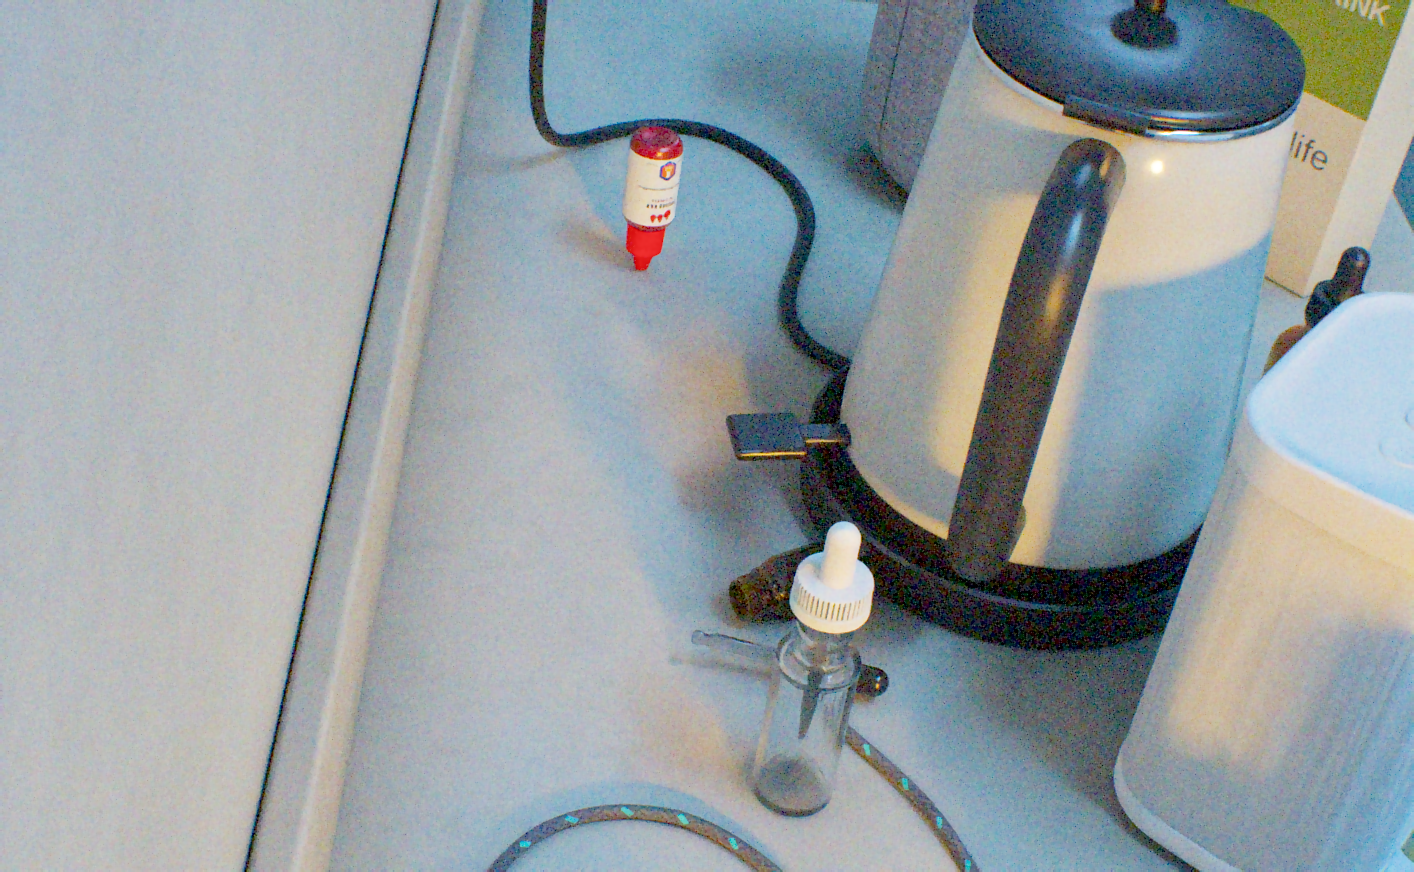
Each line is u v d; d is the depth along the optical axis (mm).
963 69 706
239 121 454
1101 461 732
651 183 902
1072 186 635
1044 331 630
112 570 361
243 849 561
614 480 820
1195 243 687
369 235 758
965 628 769
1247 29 705
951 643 768
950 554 698
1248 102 668
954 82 714
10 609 295
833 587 632
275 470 560
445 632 741
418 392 850
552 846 669
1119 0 707
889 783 708
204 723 476
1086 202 631
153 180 368
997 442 657
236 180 456
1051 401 654
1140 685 762
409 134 893
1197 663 649
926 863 682
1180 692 660
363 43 685
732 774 703
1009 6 700
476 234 949
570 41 1110
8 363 283
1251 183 685
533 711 715
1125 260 686
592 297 920
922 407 748
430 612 748
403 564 767
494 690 721
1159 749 678
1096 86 664
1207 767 664
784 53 1128
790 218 993
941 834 689
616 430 846
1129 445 730
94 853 367
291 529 605
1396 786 636
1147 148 664
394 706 709
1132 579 772
